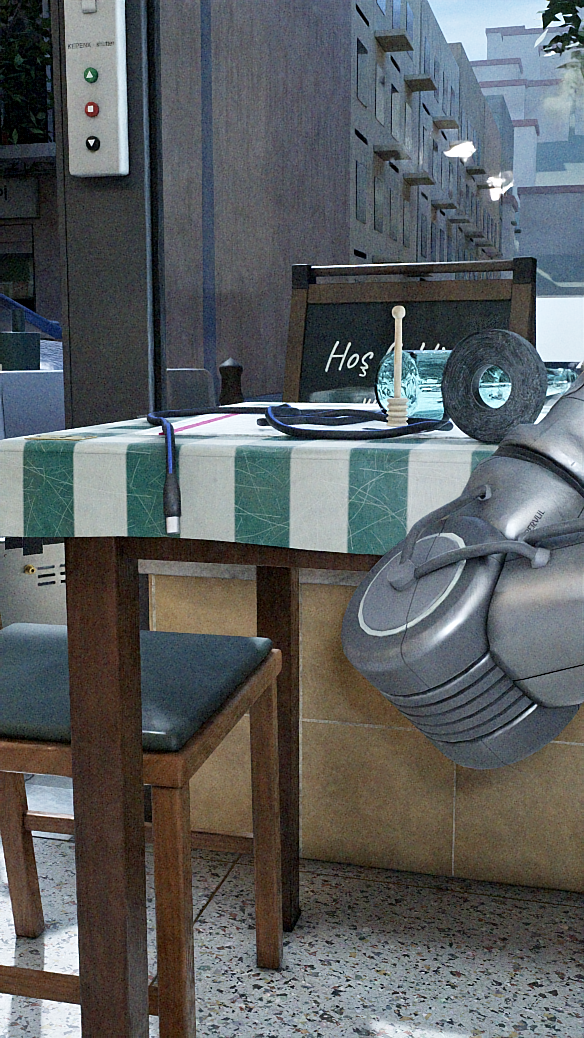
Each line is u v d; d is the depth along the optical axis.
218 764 1.794
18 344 4.278
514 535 0.571
